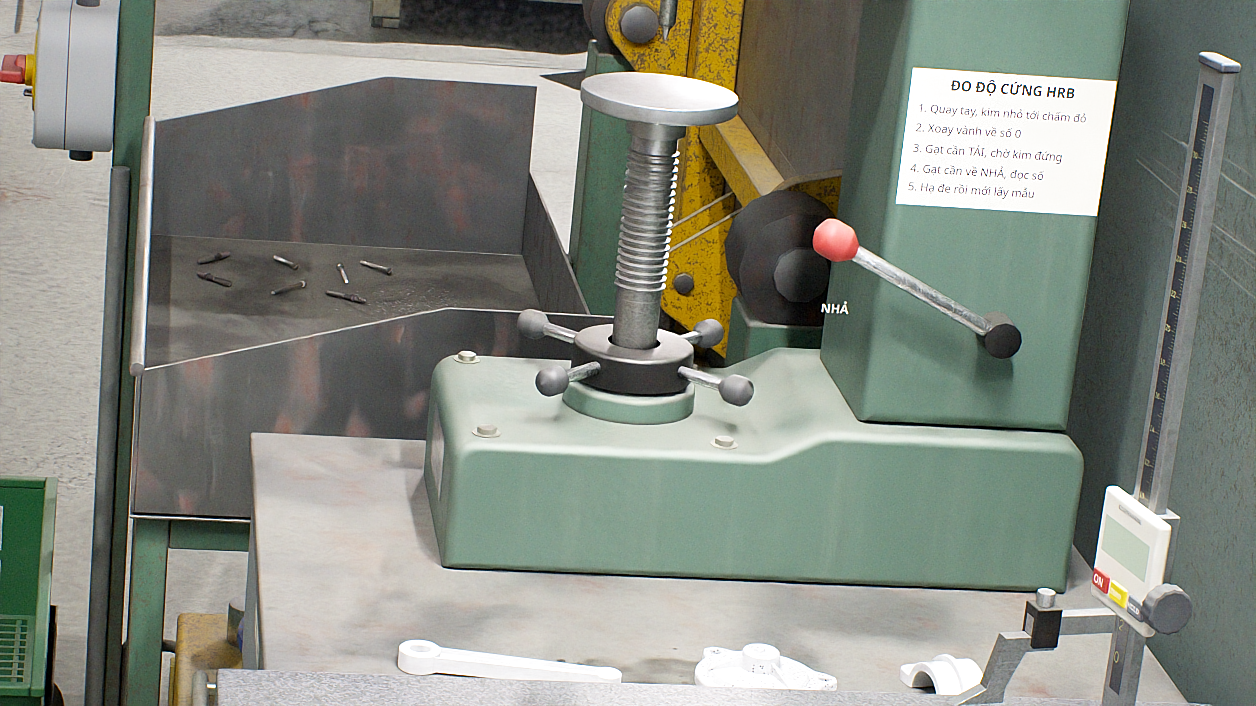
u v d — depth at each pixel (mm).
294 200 3530
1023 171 2243
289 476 2414
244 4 7885
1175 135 2340
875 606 2275
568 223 6181
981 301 2271
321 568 2240
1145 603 1745
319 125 3507
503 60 7555
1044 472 2298
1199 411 2256
